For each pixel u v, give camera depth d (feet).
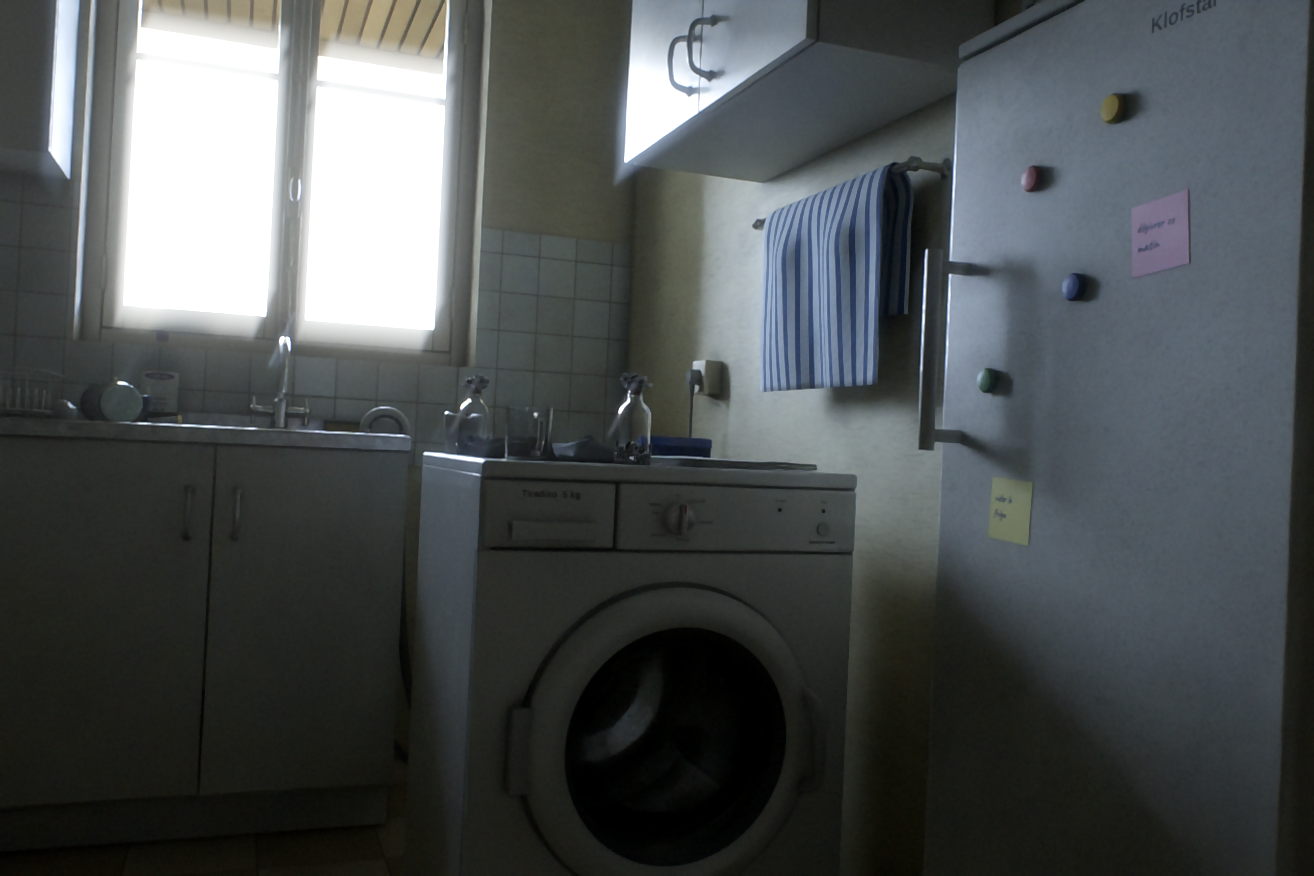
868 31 5.358
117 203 9.571
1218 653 3.495
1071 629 4.108
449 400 10.135
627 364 10.708
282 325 9.995
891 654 6.221
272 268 10.013
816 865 5.684
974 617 4.646
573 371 10.543
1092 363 4.072
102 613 7.433
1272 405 3.355
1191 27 3.715
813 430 7.186
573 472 5.213
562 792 5.061
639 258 10.528
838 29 5.301
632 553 5.332
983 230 4.713
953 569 4.796
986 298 4.672
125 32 9.588
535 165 10.425
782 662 5.439
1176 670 3.646
